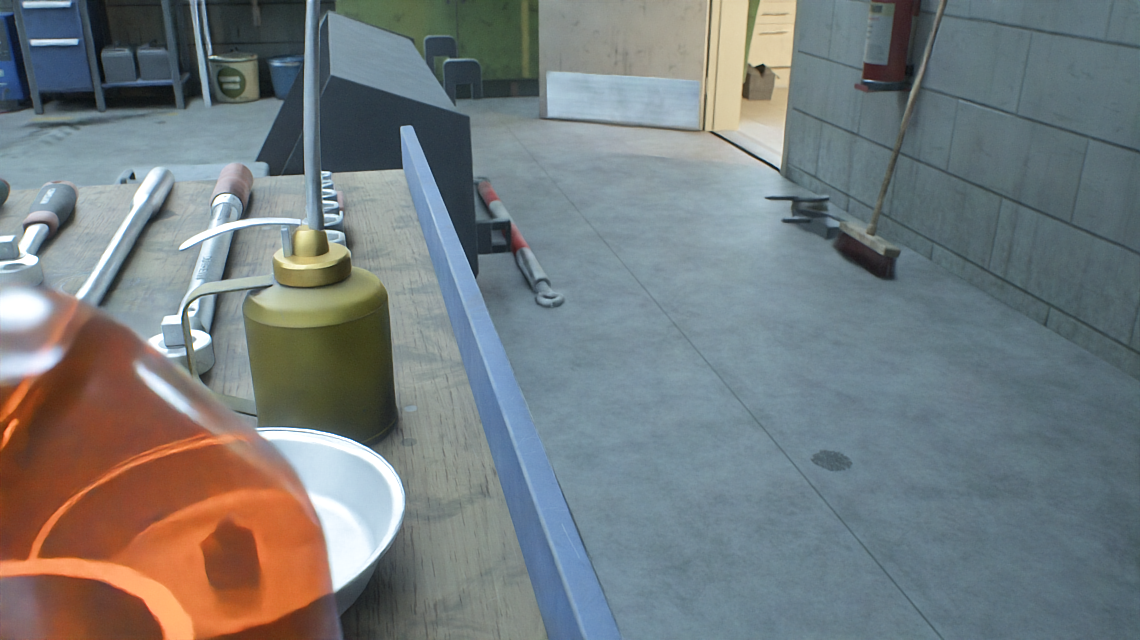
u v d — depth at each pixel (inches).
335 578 16.07
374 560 14.72
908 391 96.28
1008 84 114.06
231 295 29.11
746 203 158.50
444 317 27.62
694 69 204.92
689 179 172.61
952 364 102.11
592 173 176.21
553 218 150.15
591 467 82.78
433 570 17.00
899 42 128.84
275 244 33.59
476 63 117.83
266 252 32.80
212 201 35.25
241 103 238.78
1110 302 101.48
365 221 36.14
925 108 130.71
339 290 19.85
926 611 65.85
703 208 155.67
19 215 36.64
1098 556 71.59
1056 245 108.58
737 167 180.97
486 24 236.37
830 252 135.75
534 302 117.76
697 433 88.29
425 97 103.17
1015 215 114.87
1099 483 80.81
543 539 14.95
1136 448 86.16
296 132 161.24
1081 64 102.56
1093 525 75.23
